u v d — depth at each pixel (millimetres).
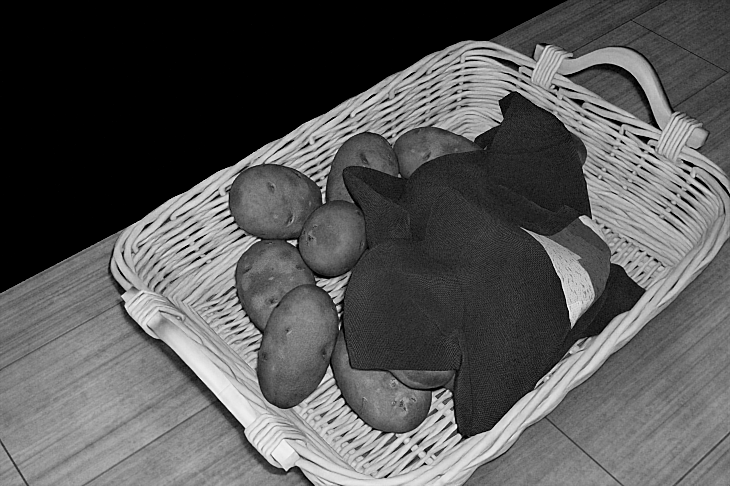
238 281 807
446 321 674
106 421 773
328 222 768
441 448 738
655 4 1222
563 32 1176
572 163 859
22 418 776
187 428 768
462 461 622
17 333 841
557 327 723
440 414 757
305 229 787
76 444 758
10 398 790
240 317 839
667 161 868
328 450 720
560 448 750
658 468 736
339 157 883
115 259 759
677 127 846
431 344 674
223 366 685
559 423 767
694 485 724
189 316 819
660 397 784
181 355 626
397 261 721
